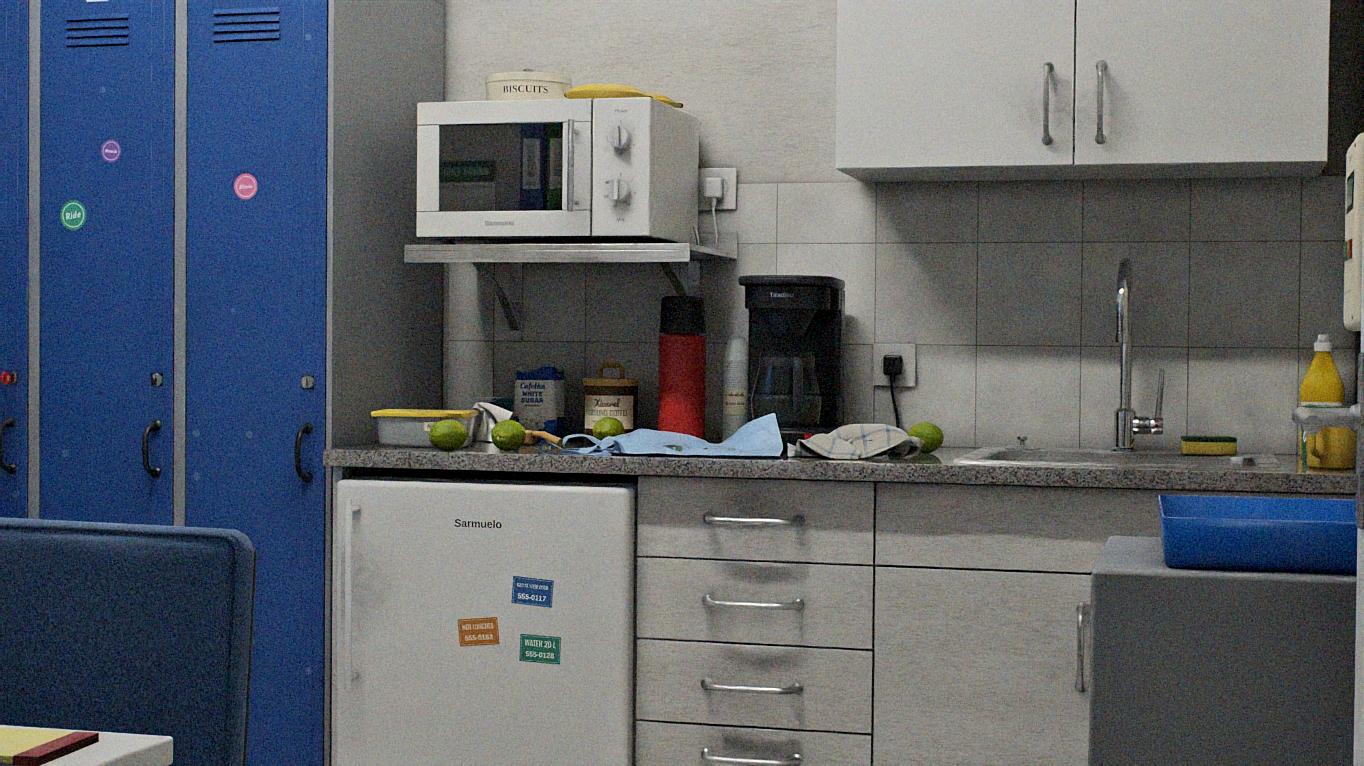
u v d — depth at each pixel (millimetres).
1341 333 3636
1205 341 3700
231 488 3633
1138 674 2042
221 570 2004
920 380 3841
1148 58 3432
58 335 3721
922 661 3286
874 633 3326
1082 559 3214
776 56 3911
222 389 3634
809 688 3337
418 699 3480
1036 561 3234
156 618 2019
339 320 3604
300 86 3581
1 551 2100
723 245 3933
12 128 3738
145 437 3629
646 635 3410
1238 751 2017
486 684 3446
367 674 3504
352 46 3641
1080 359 3760
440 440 3493
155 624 2019
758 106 3922
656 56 3975
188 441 3654
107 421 3697
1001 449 3710
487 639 3443
